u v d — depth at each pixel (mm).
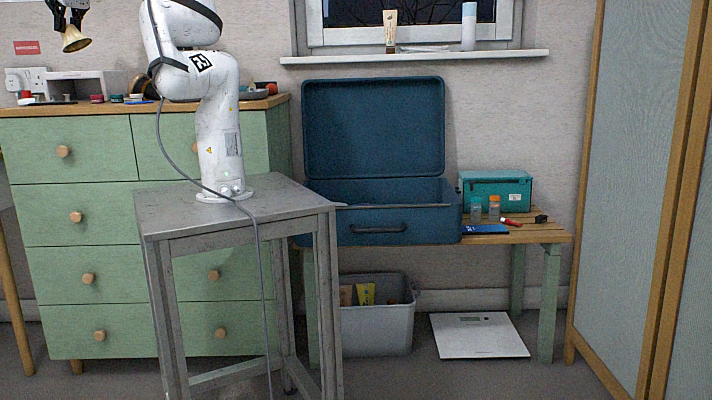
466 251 1930
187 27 973
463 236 1509
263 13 1695
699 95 942
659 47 1072
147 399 1512
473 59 1731
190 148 1384
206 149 1040
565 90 1758
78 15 1373
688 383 1039
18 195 1426
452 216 1423
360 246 1501
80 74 1545
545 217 1619
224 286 1500
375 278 1873
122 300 1516
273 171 1447
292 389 1503
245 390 1539
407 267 1950
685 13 983
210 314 1527
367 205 1420
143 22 952
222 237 937
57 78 1550
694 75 956
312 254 1520
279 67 1744
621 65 1232
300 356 1710
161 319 918
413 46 1822
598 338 1397
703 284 982
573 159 1826
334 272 1065
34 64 1748
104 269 1488
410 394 1497
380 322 1644
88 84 1700
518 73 1743
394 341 1670
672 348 1069
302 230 1009
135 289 1505
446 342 1724
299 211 994
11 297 1566
